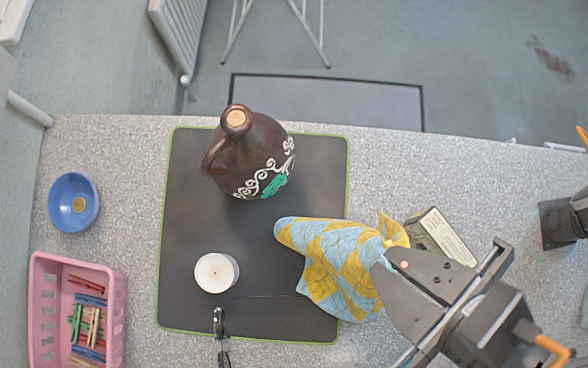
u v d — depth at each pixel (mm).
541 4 1761
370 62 1652
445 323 290
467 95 1640
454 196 635
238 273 593
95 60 816
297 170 632
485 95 1644
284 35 1664
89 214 609
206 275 548
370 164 641
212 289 545
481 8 1729
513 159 649
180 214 616
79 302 586
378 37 1675
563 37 1729
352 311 522
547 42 1715
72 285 591
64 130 639
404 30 1686
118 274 558
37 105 608
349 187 634
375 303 447
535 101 1650
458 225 627
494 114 1630
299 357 587
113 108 955
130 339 583
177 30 1209
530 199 638
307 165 634
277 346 589
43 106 630
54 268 571
